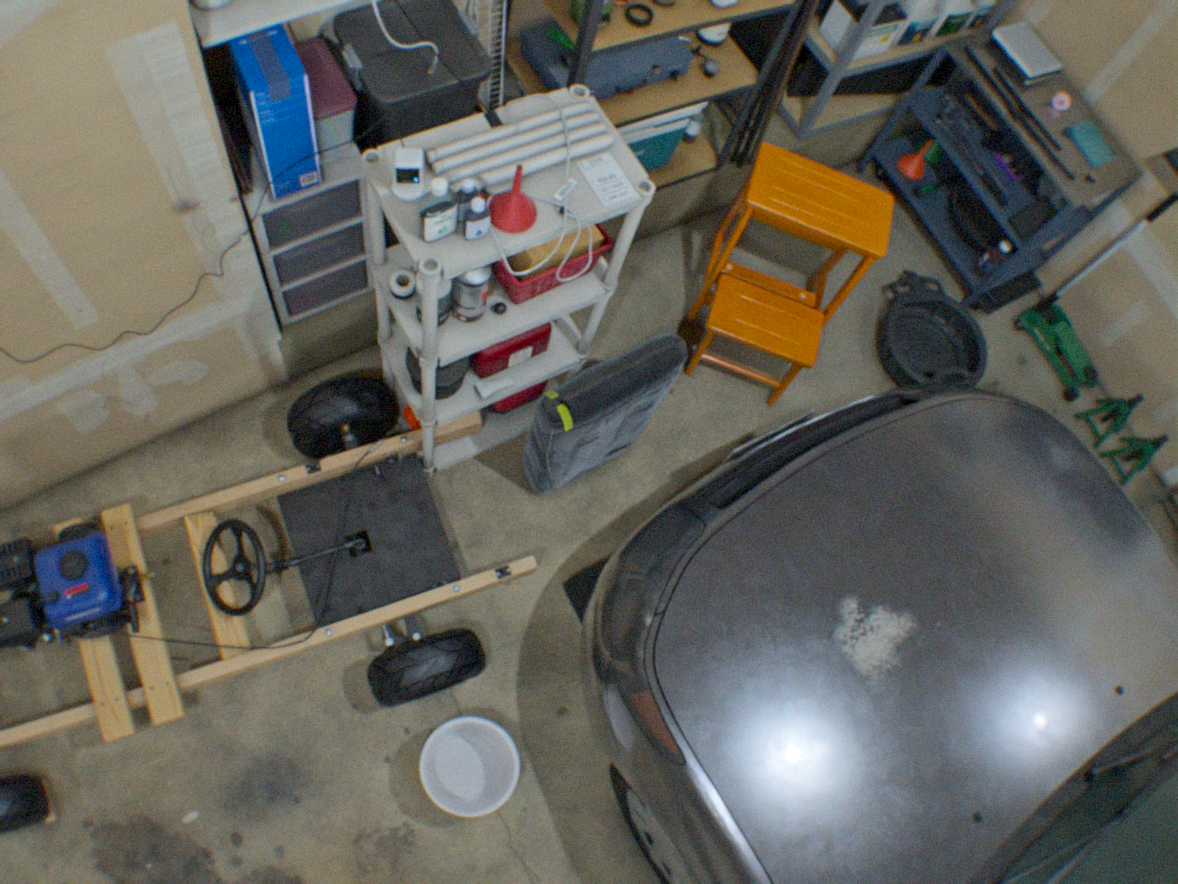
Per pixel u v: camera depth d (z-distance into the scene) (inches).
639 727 77.64
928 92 128.02
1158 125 107.94
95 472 104.94
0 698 92.78
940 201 136.98
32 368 80.54
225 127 72.57
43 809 83.67
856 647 77.87
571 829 99.84
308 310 104.59
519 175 63.14
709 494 89.98
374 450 100.68
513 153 68.76
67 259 70.29
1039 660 78.22
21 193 60.50
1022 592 81.68
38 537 100.61
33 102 53.81
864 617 79.33
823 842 69.93
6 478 95.18
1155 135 109.14
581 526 113.69
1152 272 119.78
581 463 105.44
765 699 75.60
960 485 87.61
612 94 99.69
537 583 110.02
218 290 87.58
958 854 69.37
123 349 87.08
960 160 123.59
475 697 103.66
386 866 94.77
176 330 89.64
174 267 80.14
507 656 106.10
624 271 128.84
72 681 95.41
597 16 79.86
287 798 95.57
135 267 76.77
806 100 130.34
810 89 128.81
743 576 81.30
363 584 98.43
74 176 62.48
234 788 94.84
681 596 80.48
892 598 80.39
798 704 75.33
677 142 115.55
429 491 103.70
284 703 99.45
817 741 73.79
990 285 128.95
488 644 106.24
